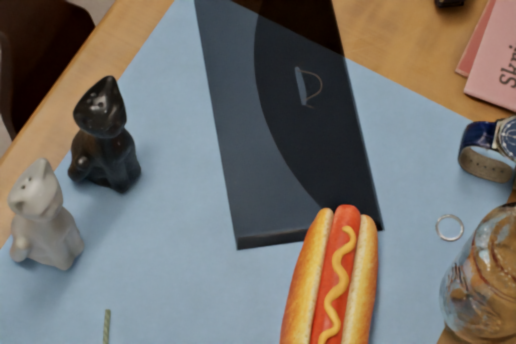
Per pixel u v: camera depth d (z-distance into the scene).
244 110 0.876
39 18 0.879
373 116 0.883
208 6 0.913
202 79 0.885
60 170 0.844
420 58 0.908
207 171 0.853
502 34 0.914
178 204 0.840
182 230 0.832
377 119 0.882
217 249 0.828
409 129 0.881
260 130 0.870
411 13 0.925
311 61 0.899
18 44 0.866
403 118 0.884
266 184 0.852
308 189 0.853
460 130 0.884
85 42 0.893
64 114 0.864
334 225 0.793
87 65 0.883
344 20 0.917
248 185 0.851
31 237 0.777
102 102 0.750
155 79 0.882
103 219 0.831
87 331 0.796
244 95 0.882
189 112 0.872
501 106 0.889
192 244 0.828
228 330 0.804
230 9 0.913
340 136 0.874
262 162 0.860
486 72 0.898
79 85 0.875
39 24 0.882
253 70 0.892
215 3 0.914
